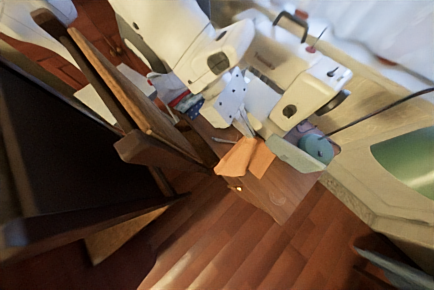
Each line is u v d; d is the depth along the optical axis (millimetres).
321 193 1113
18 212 137
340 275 902
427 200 737
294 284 869
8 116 172
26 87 233
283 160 419
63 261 463
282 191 392
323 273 901
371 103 543
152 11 109
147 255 782
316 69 243
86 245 522
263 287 854
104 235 536
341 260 936
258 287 853
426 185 167
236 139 451
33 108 215
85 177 216
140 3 105
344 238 991
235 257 907
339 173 1089
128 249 706
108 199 230
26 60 861
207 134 452
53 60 735
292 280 877
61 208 153
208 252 909
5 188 140
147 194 385
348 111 627
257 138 425
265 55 287
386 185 861
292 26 517
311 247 956
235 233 963
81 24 708
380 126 569
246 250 927
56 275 426
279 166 422
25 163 151
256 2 561
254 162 414
